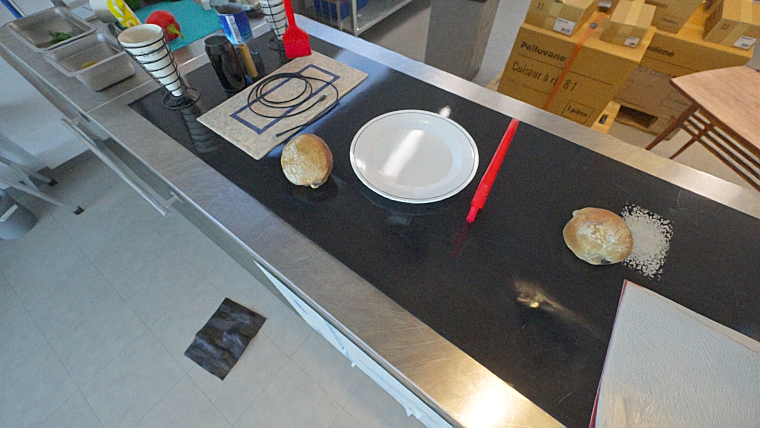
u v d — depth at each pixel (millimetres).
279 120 707
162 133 698
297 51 843
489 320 455
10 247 1553
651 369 413
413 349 438
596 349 431
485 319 456
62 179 1806
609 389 400
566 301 470
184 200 684
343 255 516
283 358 1254
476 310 463
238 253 802
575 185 598
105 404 1168
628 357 422
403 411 1149
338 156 646
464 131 655
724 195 588
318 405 1161
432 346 440
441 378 417
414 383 414
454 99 753
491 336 442
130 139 688
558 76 1656
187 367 1238
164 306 1378
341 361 1246
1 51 1418
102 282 1444
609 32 1476
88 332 1317
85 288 1428
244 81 772
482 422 389
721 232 536
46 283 1443
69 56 807
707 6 1815
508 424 387
